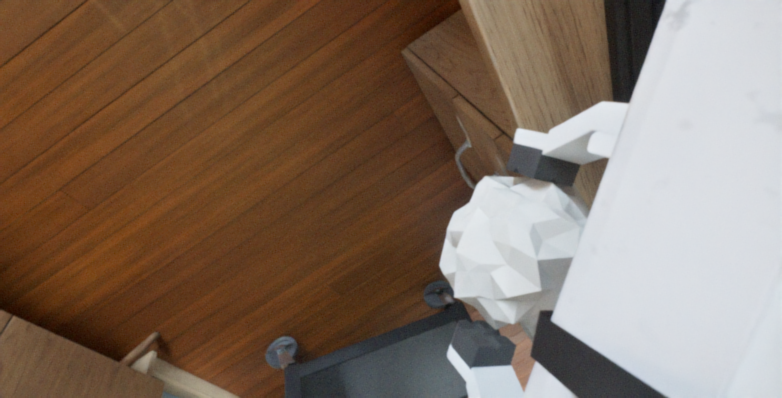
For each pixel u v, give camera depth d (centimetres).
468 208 14.8
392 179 125.4
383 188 126.4
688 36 8.2
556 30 31.3
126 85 91.9
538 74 33.0
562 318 10.0
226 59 94.4
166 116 97.8
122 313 126.4
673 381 7.6
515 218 12.9
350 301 150.8
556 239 12.8
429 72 85.2
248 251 126.1
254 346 150.5
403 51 100.0
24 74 85.7
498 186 14.3
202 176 108.6
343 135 112.9
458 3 101.3
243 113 102.3
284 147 110.2
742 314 6.8
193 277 126.0
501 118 62.2
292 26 94.2
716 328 7.1
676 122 8.2
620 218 9.0
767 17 7.1
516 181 14.7
